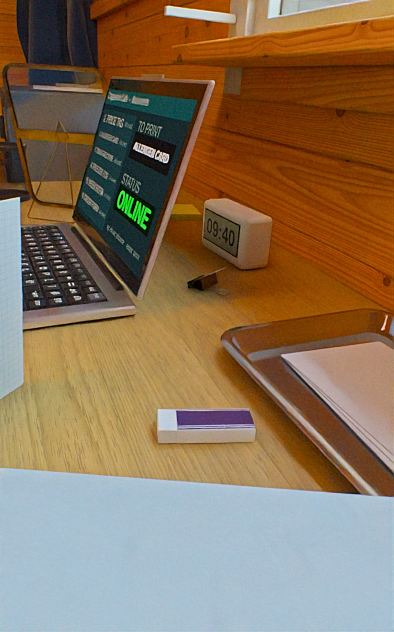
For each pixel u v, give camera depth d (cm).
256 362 41.7
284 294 56.4
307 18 62.0
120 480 6.5
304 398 37.2
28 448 30.6
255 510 5.6
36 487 6.0
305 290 58.0
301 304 54.1
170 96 48.8
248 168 81.6
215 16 74.5
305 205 67.4
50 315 45.0
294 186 69.5
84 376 38.4
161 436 31.5
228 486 6.6
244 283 58.8
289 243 72.3
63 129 77.4
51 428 32.5
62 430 32.4
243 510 5.6
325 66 57.7
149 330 46.1
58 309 46.2
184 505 5.7
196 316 49.6
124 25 143.2
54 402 35.1
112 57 159.8
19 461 29.5
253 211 63.2
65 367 39.4
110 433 32.4
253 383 38.9
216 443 32.1
